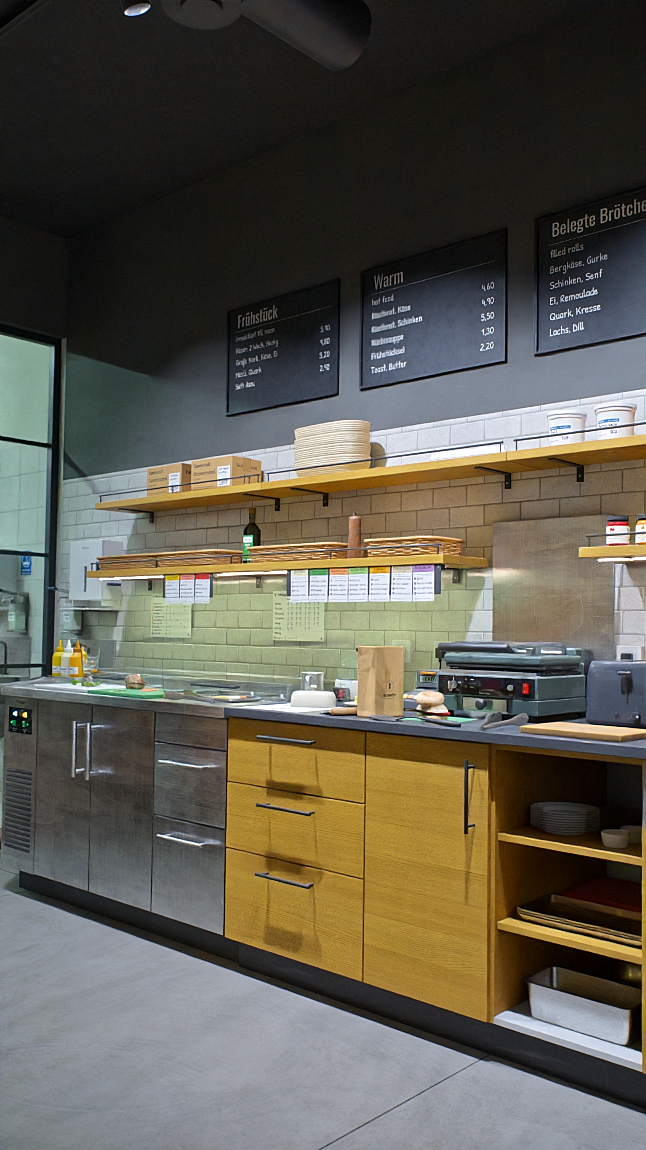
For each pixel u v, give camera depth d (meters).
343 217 4.126
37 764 4.227
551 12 3.424
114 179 4.756
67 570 5.380
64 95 4.006
